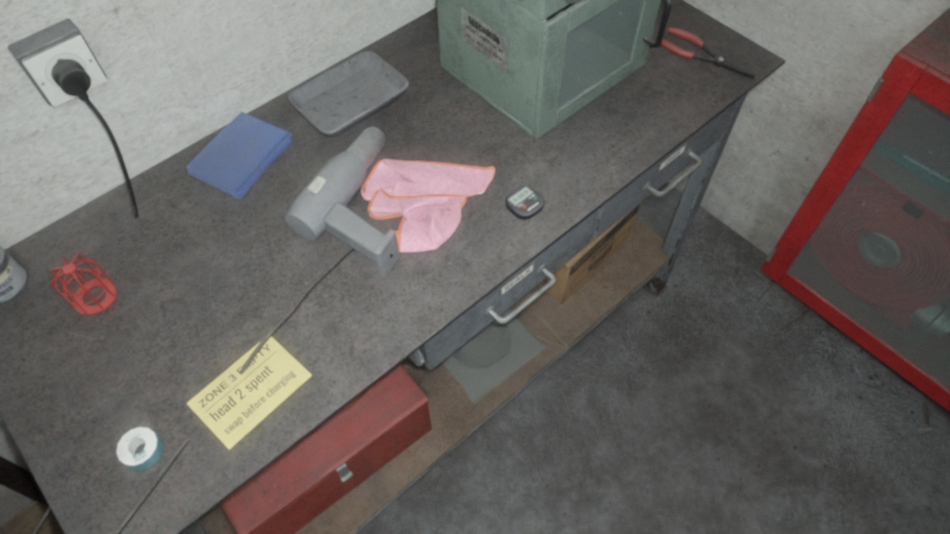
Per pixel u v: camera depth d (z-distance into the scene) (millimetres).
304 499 1421
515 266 1106
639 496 1750
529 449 1820
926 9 1382
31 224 1152
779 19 1645
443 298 1075
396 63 1369
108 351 1032
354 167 1142
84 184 1173
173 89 1173
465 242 1132
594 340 1991
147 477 929
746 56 1369
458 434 1638
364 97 1313
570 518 1723
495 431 1848
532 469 1791
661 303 2055
